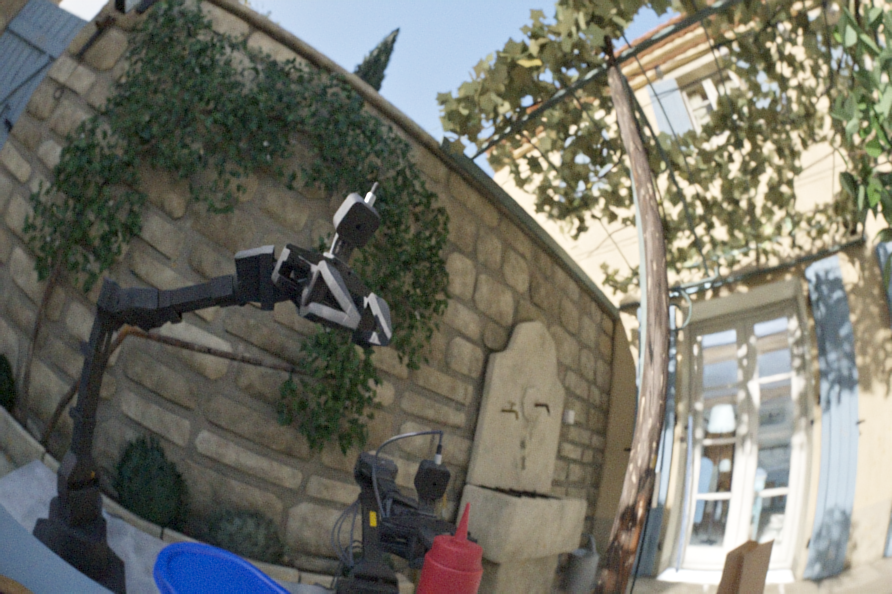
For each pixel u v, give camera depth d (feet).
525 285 7.482
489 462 5.699
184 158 3.295
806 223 4.538
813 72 2.145
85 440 0.839
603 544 7.480
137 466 2.329
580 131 6.073
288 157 4.303
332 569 3.820
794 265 5.286
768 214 5.070
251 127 3.899
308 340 4.417
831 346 3.529
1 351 1.173
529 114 5.523
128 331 2.622
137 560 1.018
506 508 4.512
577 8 3.478
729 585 0.338
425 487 1.492
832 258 3.862
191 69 3.372
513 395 6.355
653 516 6.532
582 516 5.637
